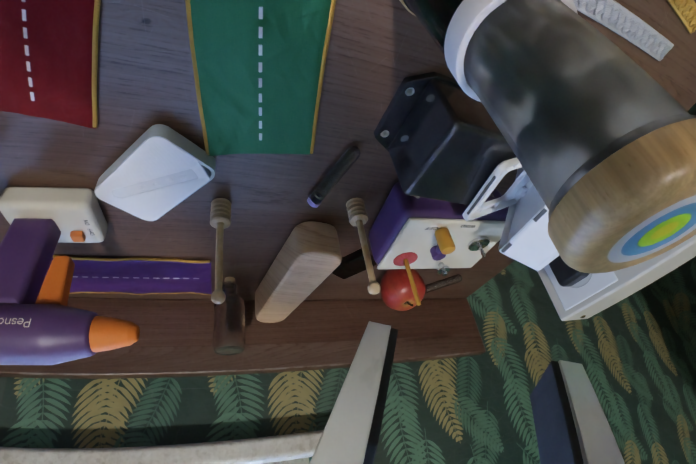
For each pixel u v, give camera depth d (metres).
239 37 0.220
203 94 0.250
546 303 0.808
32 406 0.398
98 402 0.430
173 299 0.507
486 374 0.643
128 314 0.472
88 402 0.426
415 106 0.281
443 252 0.336
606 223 0.082
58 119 0.242
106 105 0.245
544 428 0.078
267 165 0.323
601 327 0.823
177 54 0.225
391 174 0.359
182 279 0.459
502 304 0.760
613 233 0.084
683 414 0.741
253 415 0.485
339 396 0.072
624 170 0.077
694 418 0.746
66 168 0.284
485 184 0.280
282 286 0.427
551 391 0.079
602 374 0.733
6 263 0.259
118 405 0.436
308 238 0.386
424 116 0.269
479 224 0.354
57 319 0.241
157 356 0.454
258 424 0.480
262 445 0.437
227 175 0.325
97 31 0.197
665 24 0.245
